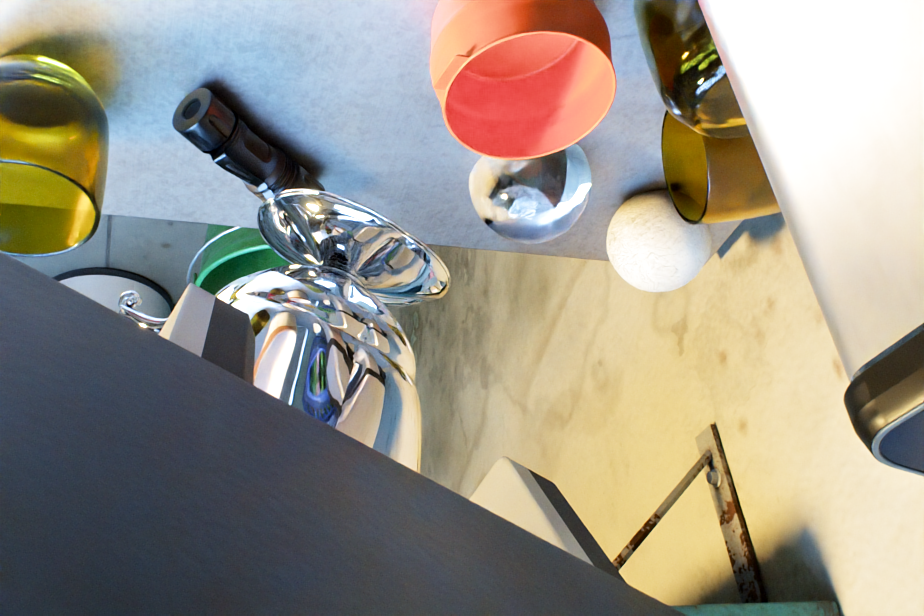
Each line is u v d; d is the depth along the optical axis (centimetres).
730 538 73.2
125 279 190.7
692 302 81.4
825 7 23.0
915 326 19.5
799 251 23.0
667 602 81.8
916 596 56.9
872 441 20.1
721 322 77.3
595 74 53.8
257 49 53.2
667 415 83.8
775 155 23.9
